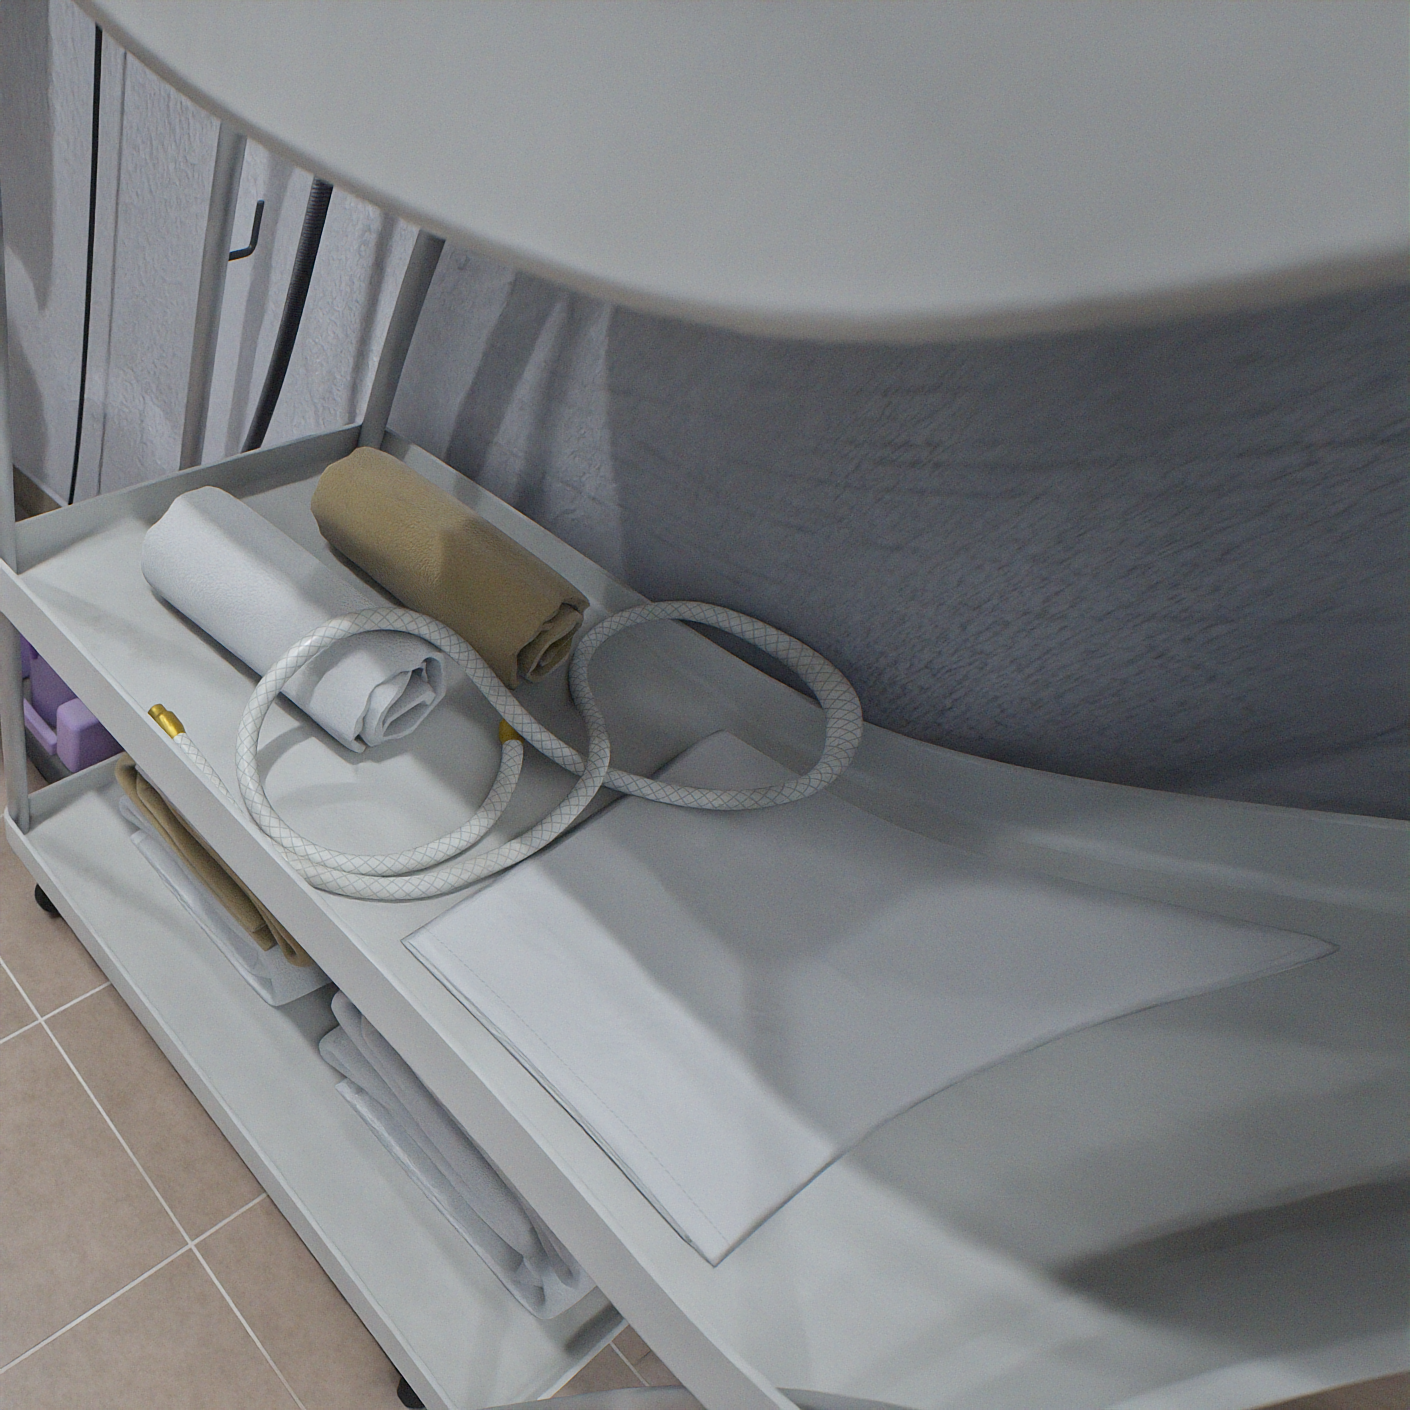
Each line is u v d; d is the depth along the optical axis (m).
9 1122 0.980
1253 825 0.547
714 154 0.219
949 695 0.601
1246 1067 0.494
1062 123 0.196
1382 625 0.541
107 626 0.682
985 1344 0.412
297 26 0.286
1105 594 0.562
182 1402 0.829
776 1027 0.480
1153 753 0.577
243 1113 0.822
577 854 0.556
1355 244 0.187
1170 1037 0.502
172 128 0.931
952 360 0.565
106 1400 0.829
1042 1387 0.393
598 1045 0.478
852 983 0.498
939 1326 0.414
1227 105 0.189
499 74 0.245
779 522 0.620
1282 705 0.557
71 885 0.965
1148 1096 0.483
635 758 0.619
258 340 0.950
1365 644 0.544
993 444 0.563
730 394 0.619
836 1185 0.446
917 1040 0.482
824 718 0.611
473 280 0.721
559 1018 0.488
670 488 0.661
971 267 0.201
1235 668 0.557
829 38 0.209
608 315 0.656
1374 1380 0.908
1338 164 0.187
